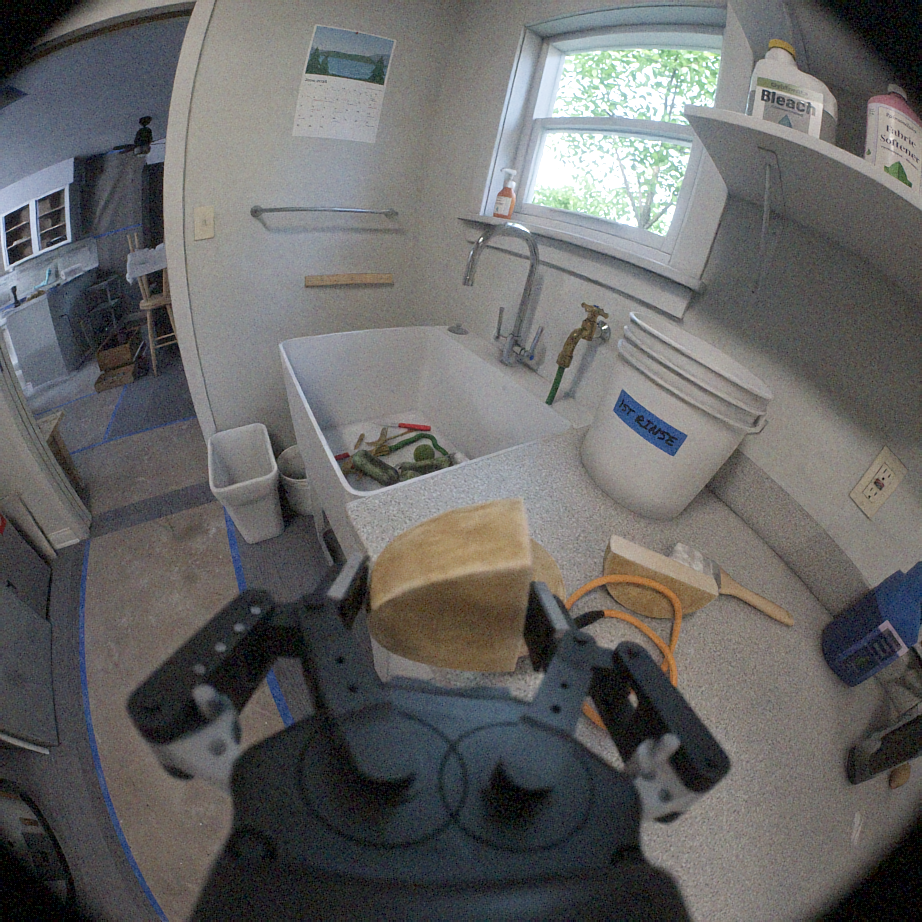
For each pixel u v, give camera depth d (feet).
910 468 0.582
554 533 1.261
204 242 2.411
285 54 1.356
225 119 1.615
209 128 1.589
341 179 2.792
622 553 0.942
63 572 2.521
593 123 1.660
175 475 4.533
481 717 0.199
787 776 0.410
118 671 2.081
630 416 1.284
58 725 1.099
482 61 1.817
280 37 1.156
